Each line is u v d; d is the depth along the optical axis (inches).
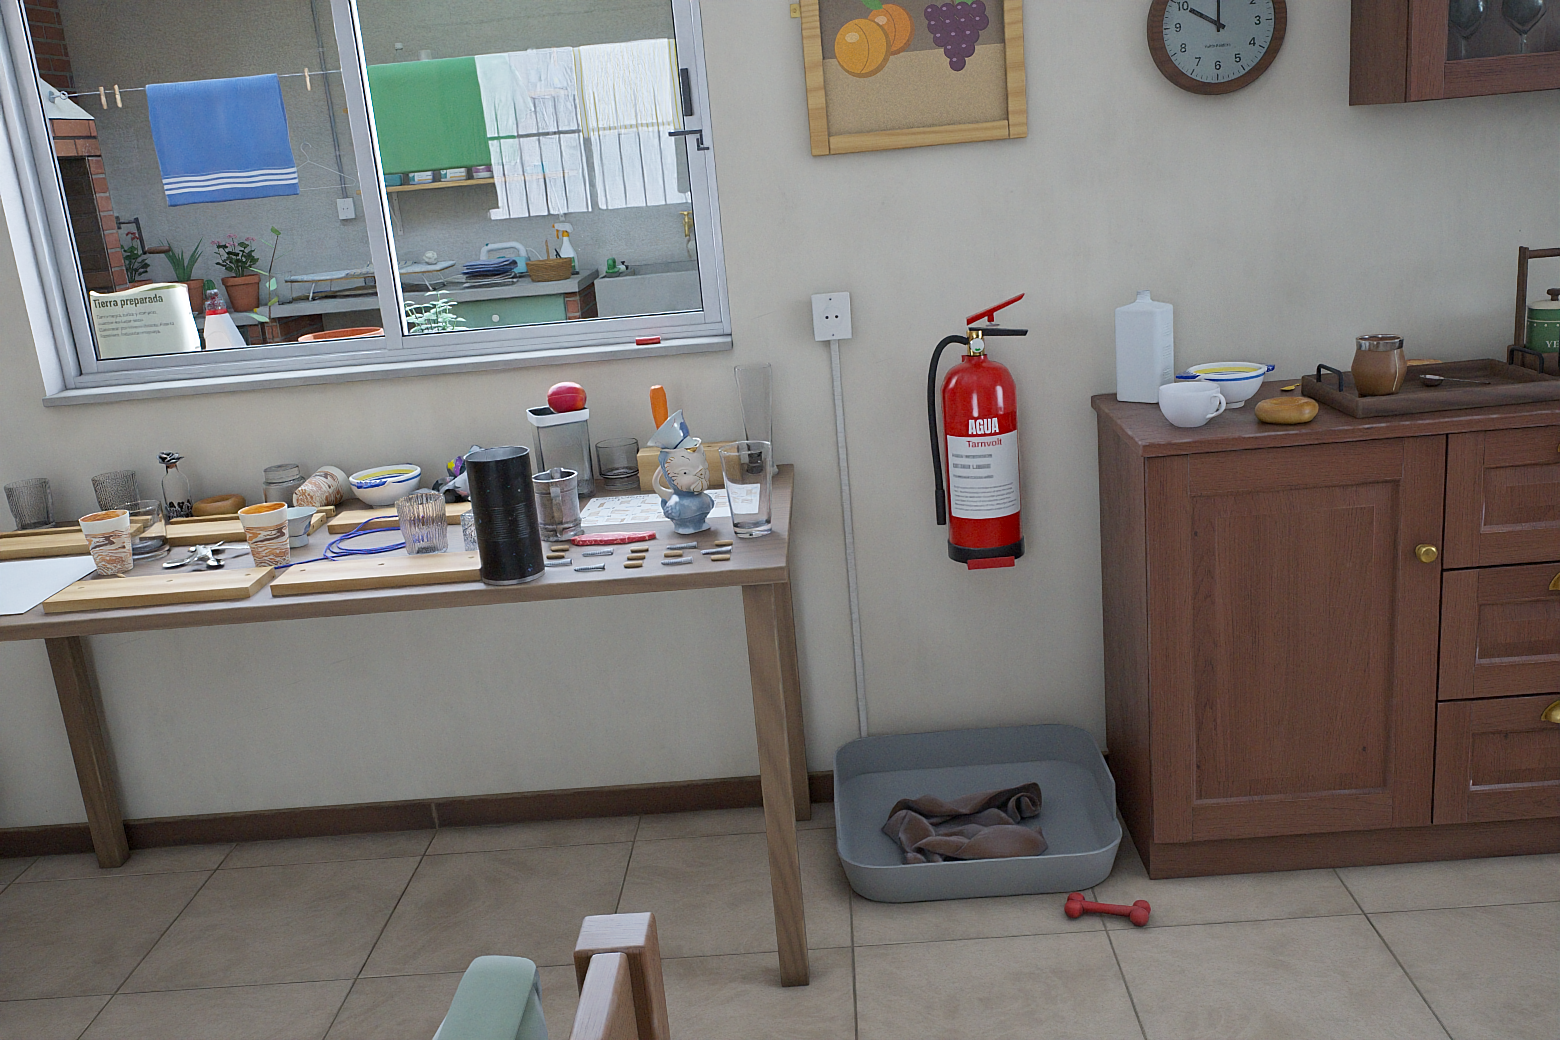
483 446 112.71
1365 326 108.62
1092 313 108.82
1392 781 99.81
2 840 122.84
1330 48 103.24
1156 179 106.01
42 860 122.56
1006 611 115.49
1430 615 96.40
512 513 85.71
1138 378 105.14
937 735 116.48
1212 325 108.87
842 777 115.70
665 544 92.40
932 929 99.91
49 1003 100.59
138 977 102.91
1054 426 111.25
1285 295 108.12
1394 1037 84.29
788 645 113.17
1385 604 96.54
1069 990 91.59
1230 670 97.84
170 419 112.69
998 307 104.54
